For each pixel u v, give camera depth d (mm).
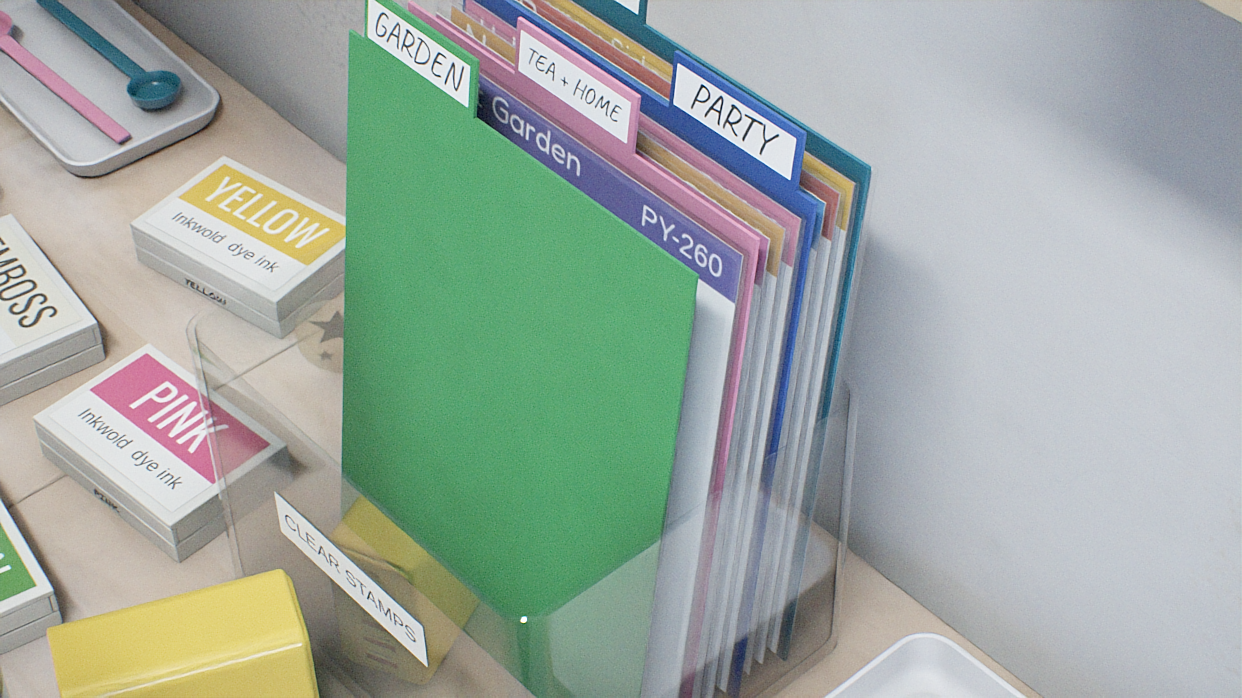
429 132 638
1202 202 572
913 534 746
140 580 754
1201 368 602
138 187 901
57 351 814
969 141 628
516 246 627
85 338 818
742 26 682
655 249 580
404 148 650
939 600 753
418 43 625
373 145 662
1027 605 716
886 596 745
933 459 716
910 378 704
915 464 725
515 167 613
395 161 657
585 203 595
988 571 723
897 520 749
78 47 965
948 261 661
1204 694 669
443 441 696
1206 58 547
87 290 858
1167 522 643
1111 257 607
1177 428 621
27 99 939
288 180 903
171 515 749
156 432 776
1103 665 700
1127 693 698
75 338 815
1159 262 594
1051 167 608
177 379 795
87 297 855
